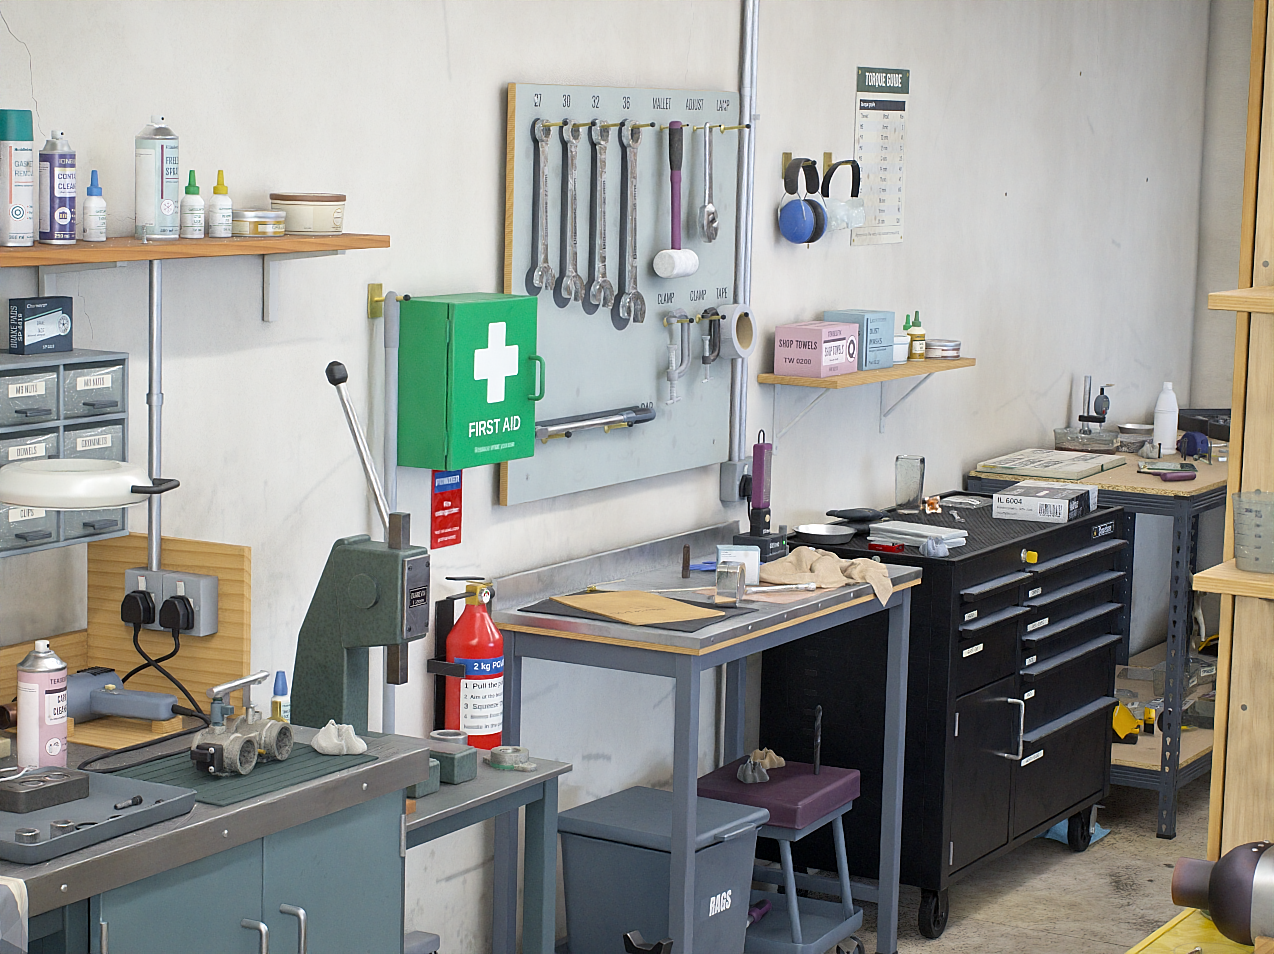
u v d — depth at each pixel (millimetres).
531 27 5295
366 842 3907
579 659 5255
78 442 4028
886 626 6111
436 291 5094
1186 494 7016
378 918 3950
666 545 5887
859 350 6398
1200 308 8846
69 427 4167
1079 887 6662
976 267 7281
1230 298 3112
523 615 5290
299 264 4725
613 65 5573
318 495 4831
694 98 5806
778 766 5994
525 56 5286
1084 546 6708
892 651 5972
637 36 5646
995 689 6290
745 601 5494
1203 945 3143
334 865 3844
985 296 7351
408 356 4973
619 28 5581
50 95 4152
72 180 4054
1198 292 8844
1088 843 7004
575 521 5602
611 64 5566
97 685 4074
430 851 5243
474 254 5193
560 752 5631
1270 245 3303
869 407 6779
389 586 4308
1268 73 3283
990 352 7415
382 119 4898
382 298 4911
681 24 5800
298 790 3738
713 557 6027
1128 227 8257
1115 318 8229
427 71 5006
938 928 6214
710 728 6196
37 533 3938
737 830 5351
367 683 4430
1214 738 3395
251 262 4609
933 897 6177
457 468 4967
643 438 5745
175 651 4122
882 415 6839
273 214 4424
